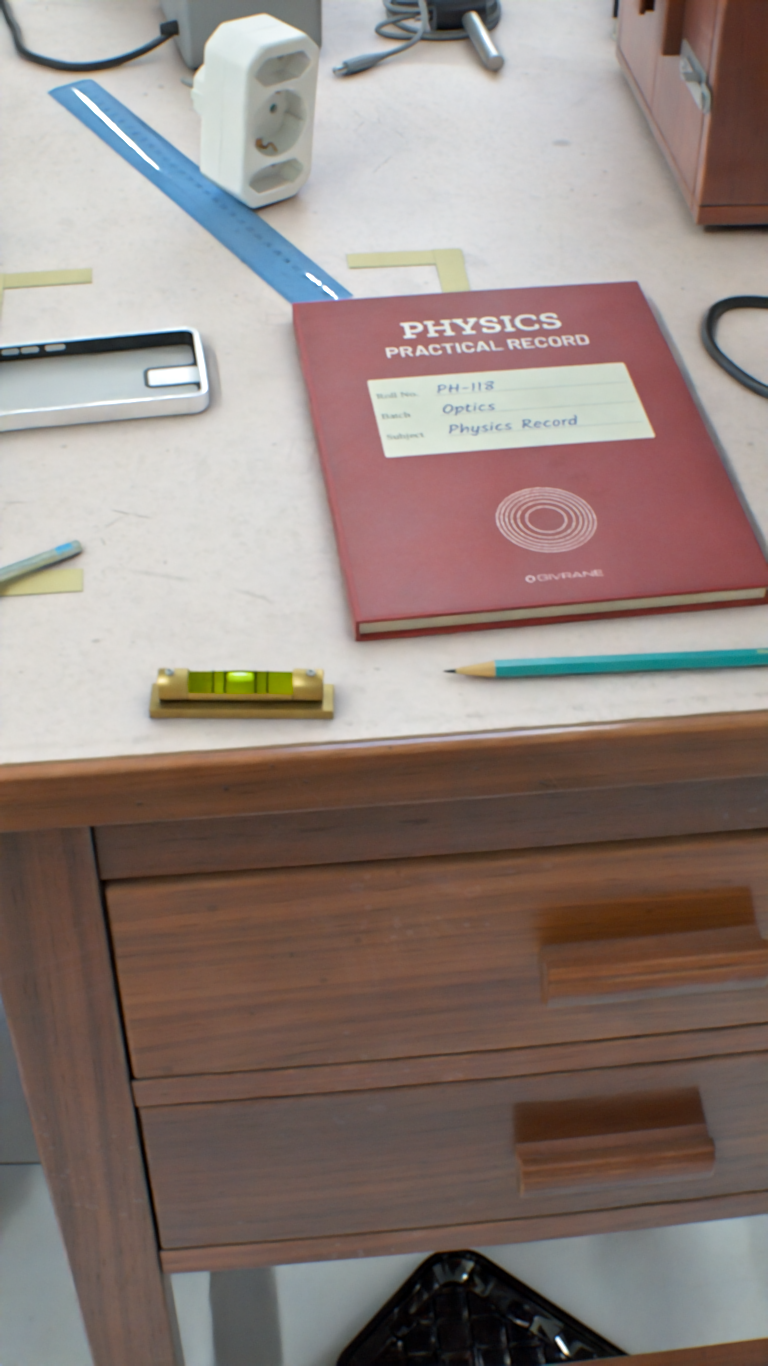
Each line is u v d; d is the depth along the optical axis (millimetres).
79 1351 1464
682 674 773
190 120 1124
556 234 1027
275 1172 1004
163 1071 926
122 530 838
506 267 1001
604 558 807
